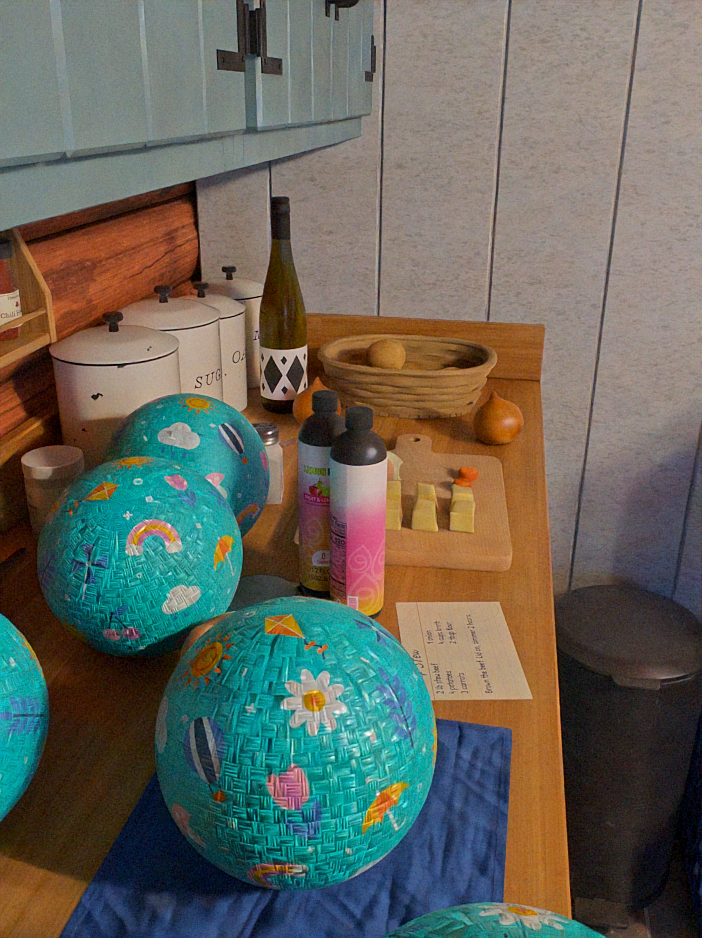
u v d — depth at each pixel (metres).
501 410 1.272
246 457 0.909
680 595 1.739
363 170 1.543
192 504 0.744
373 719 0.502
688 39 1.377
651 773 1.501
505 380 1.591
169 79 0.618
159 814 0.630
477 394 1.414
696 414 1.598
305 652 0.513
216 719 0.499
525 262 1.552
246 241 1.630
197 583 0.732
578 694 1.486
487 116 1.473
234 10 0.742
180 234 1.565
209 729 0.499
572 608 1.569
